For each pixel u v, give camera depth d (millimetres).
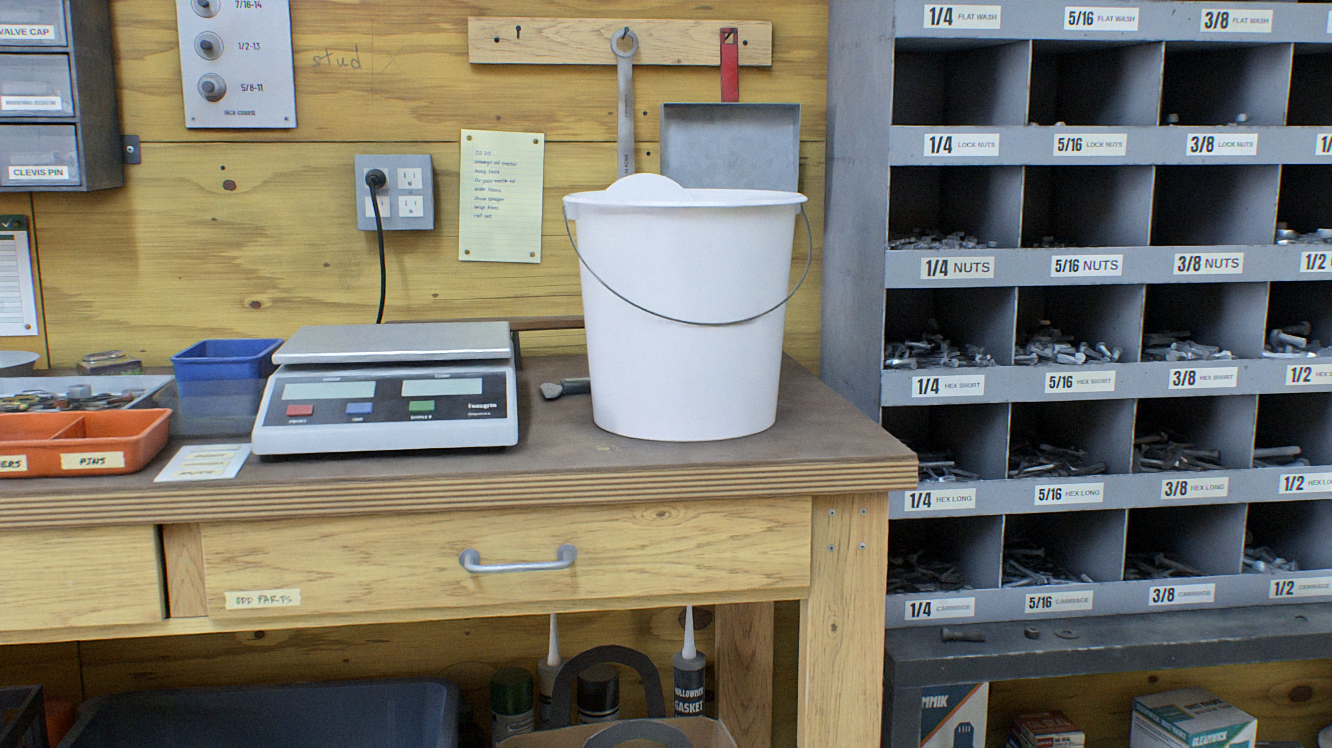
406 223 1688
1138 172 1605
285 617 1222
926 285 1552
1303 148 1590
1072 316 1802
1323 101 1770
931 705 1828
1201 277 1605
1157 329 1903
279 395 1270
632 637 1917
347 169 1712
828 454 1255
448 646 1875
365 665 1861
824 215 1820
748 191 1460
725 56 1701
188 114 1658
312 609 1206
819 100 1792
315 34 1671
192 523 1189
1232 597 1710
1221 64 1715
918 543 1925
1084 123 1749
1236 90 1682
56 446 1158
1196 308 1794
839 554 1297
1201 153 1570
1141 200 1599
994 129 1524
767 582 1272
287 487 1166
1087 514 1773
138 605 1179
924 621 1646
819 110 1795
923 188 1833
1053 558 1888
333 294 1744
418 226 1692
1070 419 1818
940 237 1756
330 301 1745
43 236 1671
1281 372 1651
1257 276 1617
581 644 1907
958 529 1799
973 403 1594
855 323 1675
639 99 1753
